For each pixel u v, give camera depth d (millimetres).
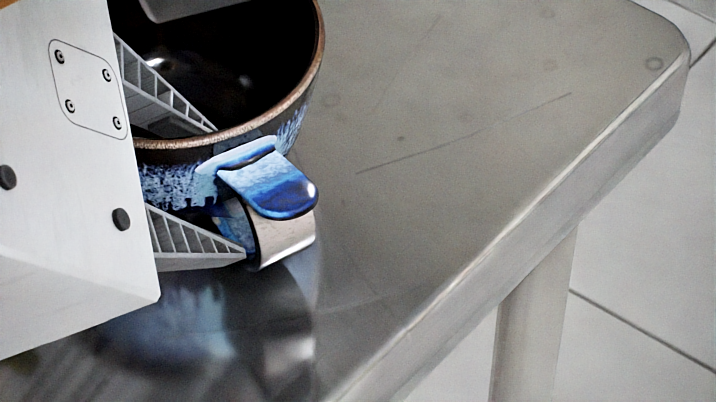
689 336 1535
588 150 634
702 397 1490
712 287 1574
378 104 649
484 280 605
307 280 590
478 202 615
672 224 1626
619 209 1639
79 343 570
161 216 511
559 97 653
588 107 649
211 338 572
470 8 687
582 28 680
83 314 444
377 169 626
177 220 519
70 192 425
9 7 430
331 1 689
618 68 664
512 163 629
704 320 1548
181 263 525
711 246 1608
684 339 1533
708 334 1537
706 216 1634
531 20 683
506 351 806
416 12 685
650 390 1494
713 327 1543
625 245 1608
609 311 1555
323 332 574
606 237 1614
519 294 773
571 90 656
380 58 666
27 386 557
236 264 594
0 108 410
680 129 1713
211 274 591
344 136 637
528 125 642
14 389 557
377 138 637
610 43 674
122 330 574
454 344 612
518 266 626
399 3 689
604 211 1637
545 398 830
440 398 1485
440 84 657
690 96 1746
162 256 501
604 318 1548
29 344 458
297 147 633
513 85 657
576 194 638
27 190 408
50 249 408
